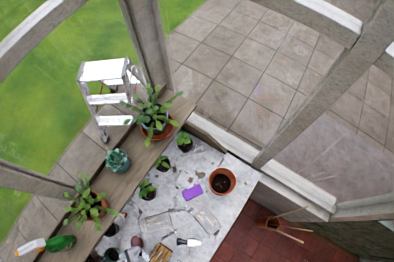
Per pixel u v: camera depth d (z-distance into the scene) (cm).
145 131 81.6
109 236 92.0
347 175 190.9
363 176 189.1
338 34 34.2
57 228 66.7
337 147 203.2
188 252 94.0
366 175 189.3
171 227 98.9
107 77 153.8
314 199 111.0
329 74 44.5
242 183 106.1
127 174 76.4
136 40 69.7
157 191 105.9
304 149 204.0
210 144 112.4
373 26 27.8
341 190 185.4
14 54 34.5
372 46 30.7
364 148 201.0
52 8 36.7
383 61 31.5
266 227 149.1
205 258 92.6
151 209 102.5
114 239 96.7
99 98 172.9
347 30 32.2
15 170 49.5
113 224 96.1
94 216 60.2
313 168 196.0
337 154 200.2
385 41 28.1
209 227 96.4
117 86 236.8
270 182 120.2
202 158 112.0
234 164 110.1
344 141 205.4
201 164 110.7
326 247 165.5
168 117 75.1
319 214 111.1
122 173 76.6
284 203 138.8
